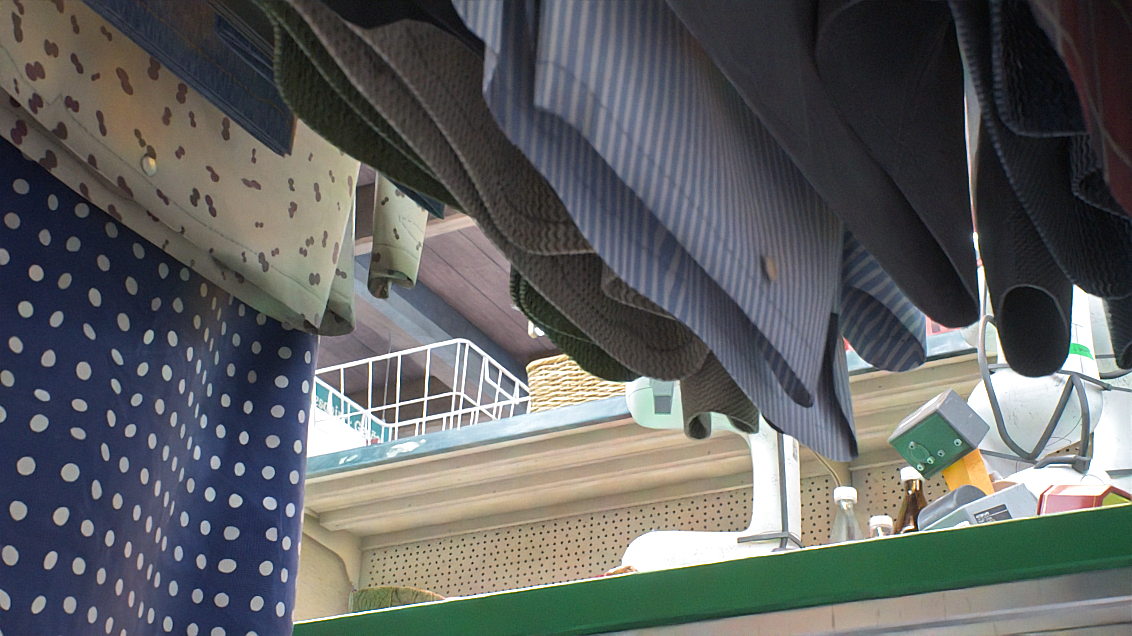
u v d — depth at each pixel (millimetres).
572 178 593
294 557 938
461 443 2883
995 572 861
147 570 865
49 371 819
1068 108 667
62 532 799
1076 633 839
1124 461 1584
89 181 828
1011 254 748
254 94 862
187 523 912
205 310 917
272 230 909
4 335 807
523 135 568
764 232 668
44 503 797
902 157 719
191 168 870
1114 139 546
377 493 3194
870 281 804
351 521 3261
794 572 914
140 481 847
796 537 1732
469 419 5997
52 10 798
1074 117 664
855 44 720
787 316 674
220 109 847
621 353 841
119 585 826
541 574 3158
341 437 3429
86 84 813
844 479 2905
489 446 2878
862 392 2684
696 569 944
